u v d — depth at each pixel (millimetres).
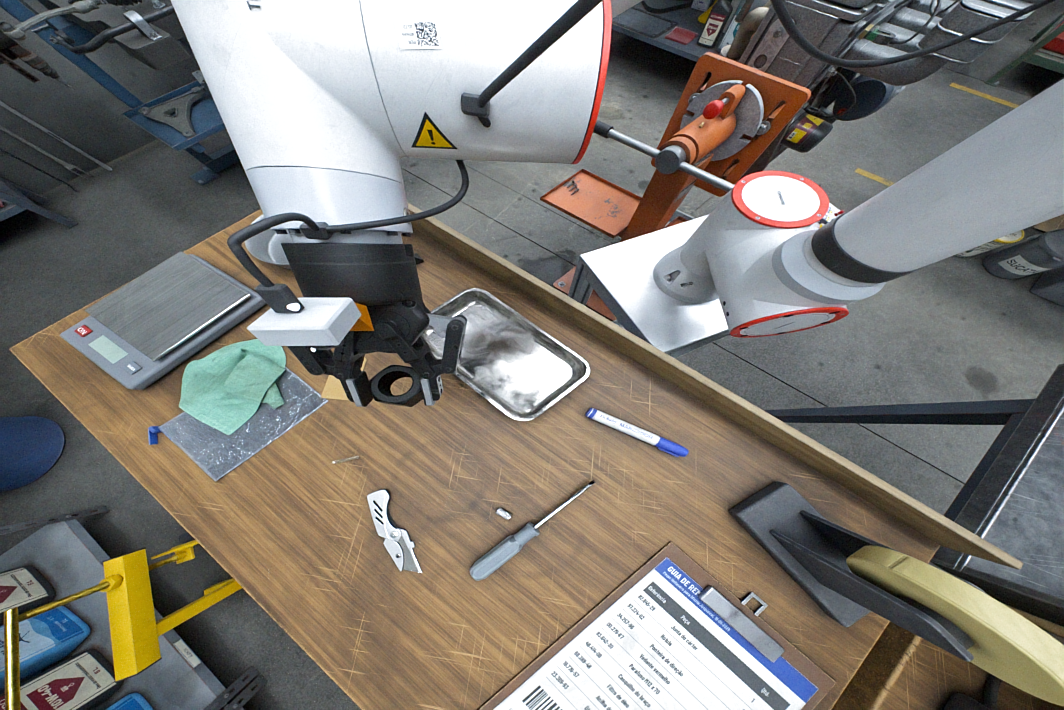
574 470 388
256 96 130
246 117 135
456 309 453
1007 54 2012
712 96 649
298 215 134
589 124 155
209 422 405
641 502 376
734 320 392
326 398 419
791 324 383
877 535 363
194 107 1378
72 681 865
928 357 1359
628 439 400
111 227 1608
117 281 1504
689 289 531
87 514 1124
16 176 1585
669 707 313
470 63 131
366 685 322
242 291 435
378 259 181
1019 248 1391
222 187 1690
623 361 433
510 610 342
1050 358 1354
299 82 130
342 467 391
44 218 1629
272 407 412
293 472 389
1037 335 1389
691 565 352
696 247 463
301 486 384
